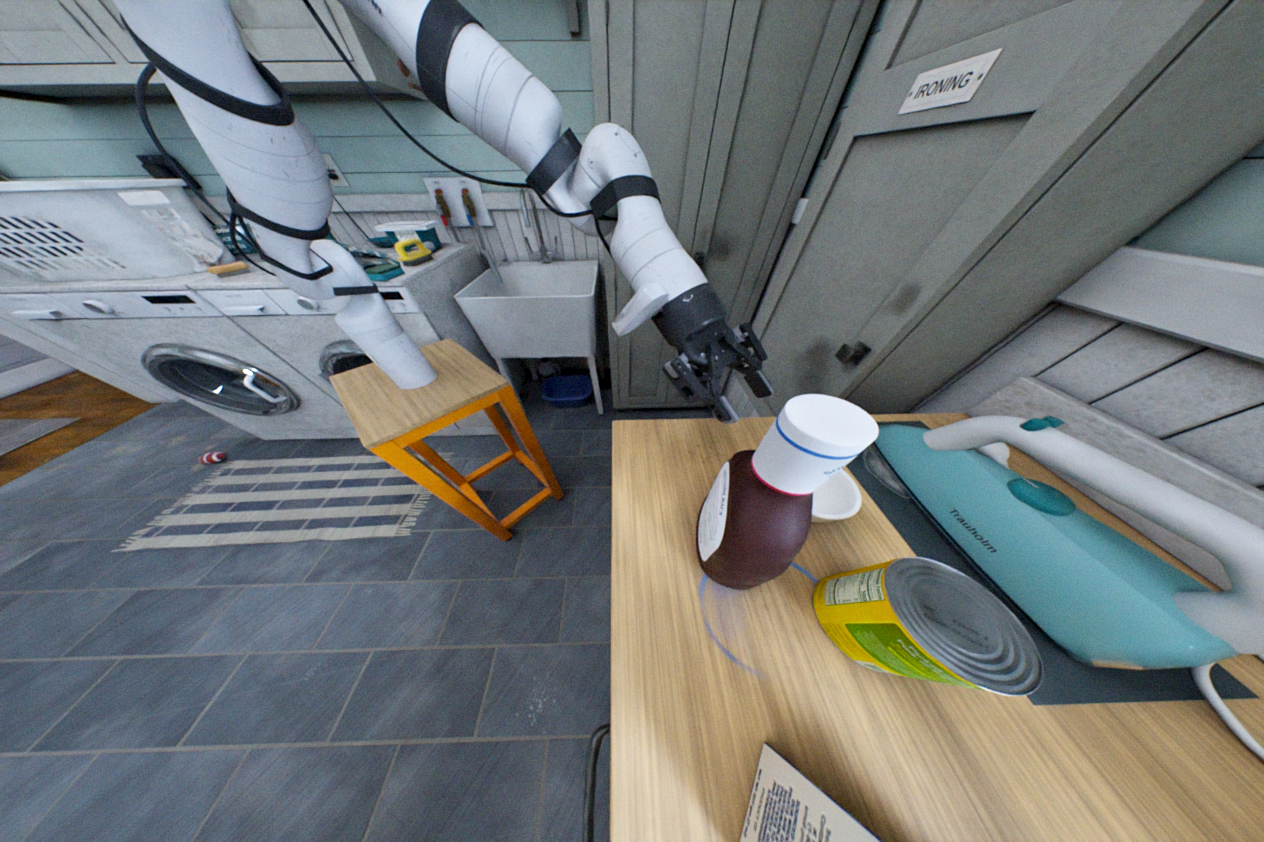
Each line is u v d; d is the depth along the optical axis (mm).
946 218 335
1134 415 310
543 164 257
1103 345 329
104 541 1135
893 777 182
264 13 702
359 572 1037
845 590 220
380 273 828
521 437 827
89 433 1612
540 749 715
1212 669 219
